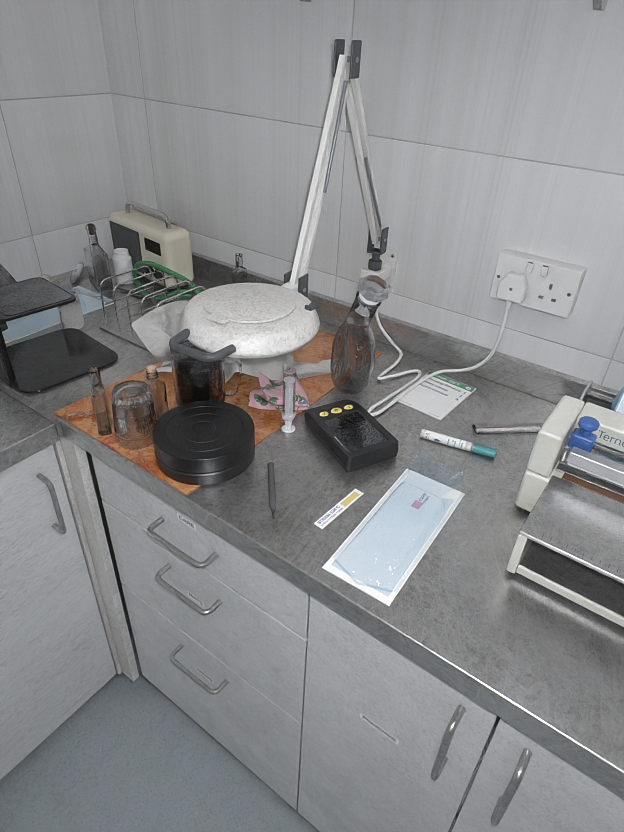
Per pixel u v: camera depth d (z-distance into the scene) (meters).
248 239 1.410
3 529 1.006
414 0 0.953
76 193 1.492
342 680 0.854
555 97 0.895
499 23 0.896
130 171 1.558
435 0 0.935
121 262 1.452
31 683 1.207
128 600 1.262
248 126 1.262
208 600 1.013
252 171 1.310
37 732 1.281
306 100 1.150
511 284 1.012
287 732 1.061
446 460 0.943
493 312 1.112
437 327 1.201
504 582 0.740
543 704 0.609
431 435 0.977
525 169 0.965
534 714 0.600
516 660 0.650
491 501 0.865
